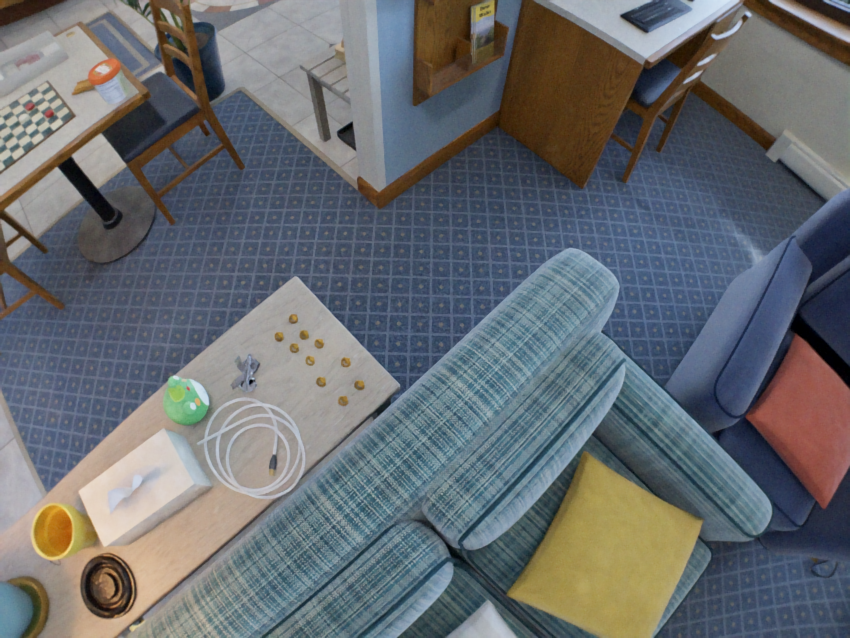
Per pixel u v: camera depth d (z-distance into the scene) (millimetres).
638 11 1450
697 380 1190
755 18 1843
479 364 801
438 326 1753
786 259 1243
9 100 1238
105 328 1701
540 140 2032
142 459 701
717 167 2169
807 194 2154
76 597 661
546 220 1965
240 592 631
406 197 1987
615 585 894
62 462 1469
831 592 1346
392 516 703
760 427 1100
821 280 1190
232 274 1815
